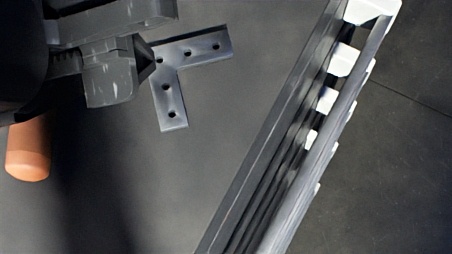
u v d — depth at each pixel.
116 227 0.405
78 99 0.424
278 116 0.470
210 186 0.407
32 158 0.389
